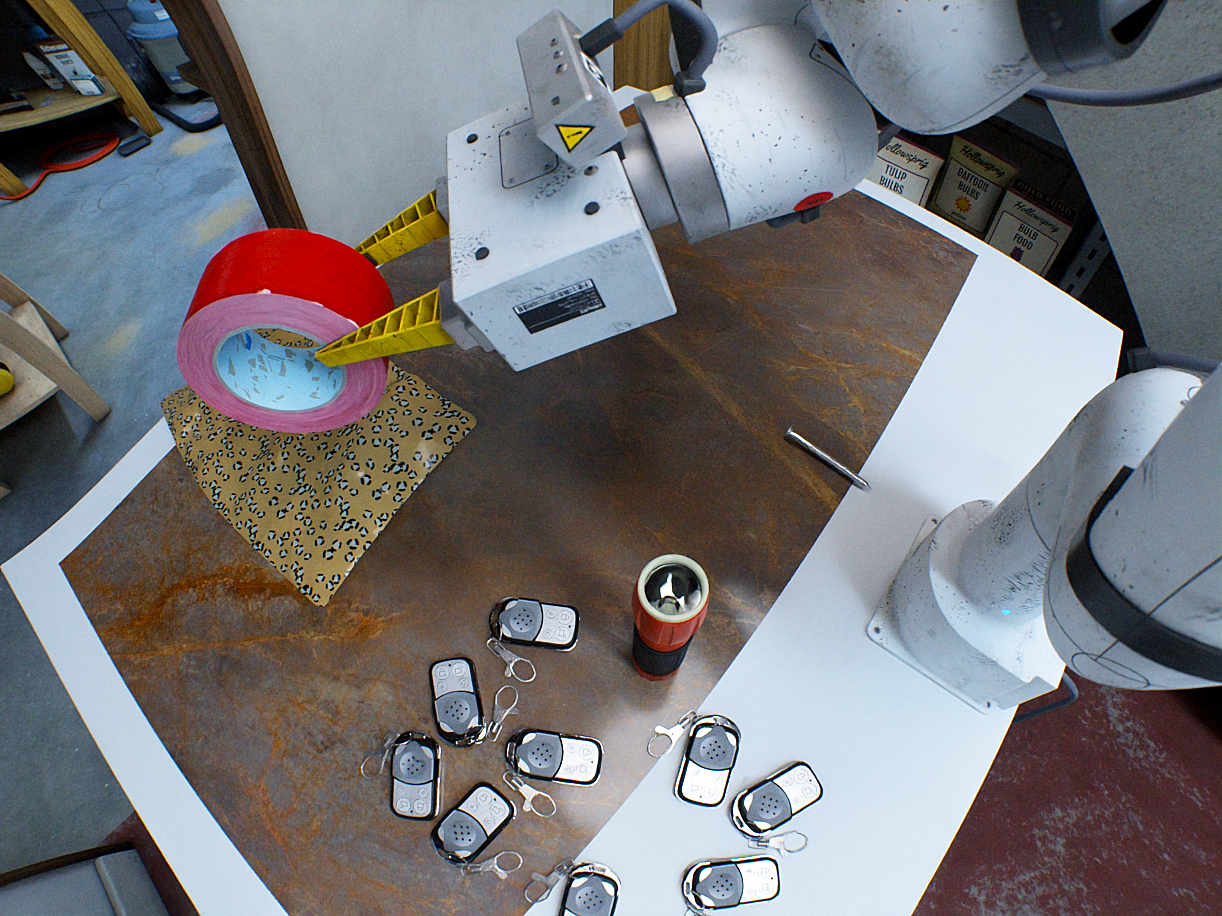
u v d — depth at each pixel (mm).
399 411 539
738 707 426
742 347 595
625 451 535
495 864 361
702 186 255
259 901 339
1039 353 605
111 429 1574
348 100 627
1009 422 555
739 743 407
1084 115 566
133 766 382
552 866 365
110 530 489
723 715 423
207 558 479
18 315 1619
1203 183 536
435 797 380
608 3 836
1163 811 1029
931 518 496
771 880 350
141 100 2498
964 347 605
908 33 169
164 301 1871
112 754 385
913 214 726
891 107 200
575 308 270
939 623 388
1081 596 182
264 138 560
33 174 2452
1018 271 678
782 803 377
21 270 2031
